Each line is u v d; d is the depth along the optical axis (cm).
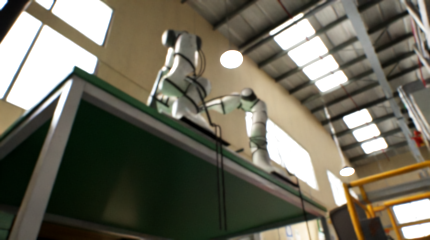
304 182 807.9
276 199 167.2
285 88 1045.5
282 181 157.8
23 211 57.2
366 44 770.4
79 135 104.1
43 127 99.1
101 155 116.7
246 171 131.0
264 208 179.6
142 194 152.6
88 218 181.8
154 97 166.0
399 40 874.9
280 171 160.9
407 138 1212.8
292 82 1016.6
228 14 699.9
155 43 487.6
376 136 1339.5
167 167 127.9
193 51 145.6
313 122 1192.3
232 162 124.7
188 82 138.4
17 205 158.4
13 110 260.0
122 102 88.9
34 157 115.8
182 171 131.8
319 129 1229.8
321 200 858.0
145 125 94.3
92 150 113.1
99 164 123.0
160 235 222.7
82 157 117.4
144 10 501.4
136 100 92.6
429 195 233.2
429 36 74.1
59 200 154.9
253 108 196.3
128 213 177.0
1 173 126.2
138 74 416.1
